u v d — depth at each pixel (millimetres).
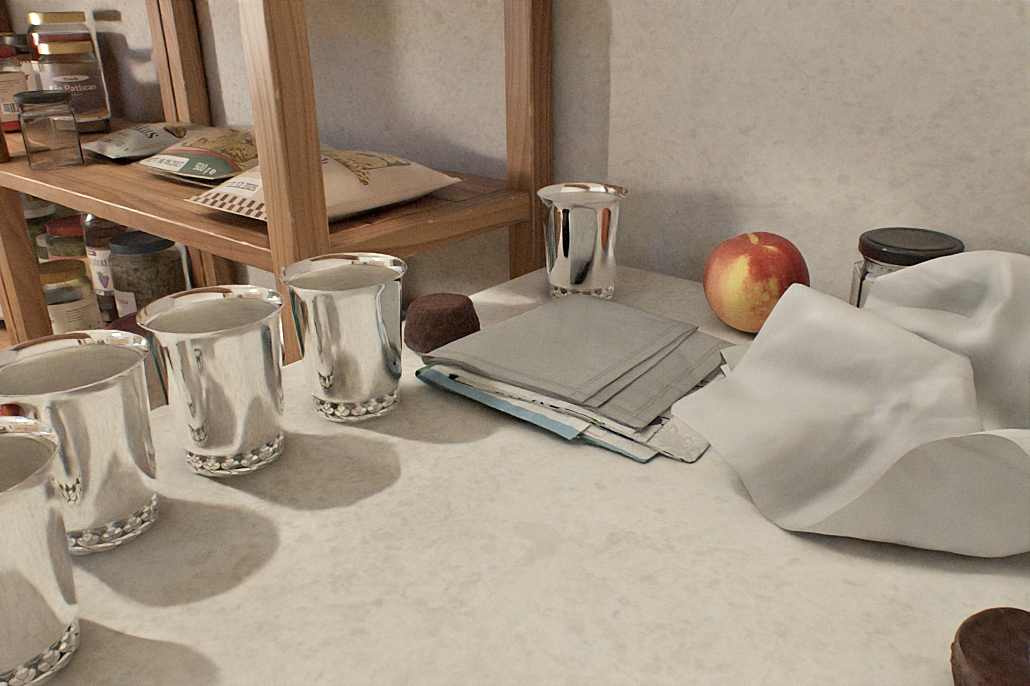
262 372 429
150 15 1186
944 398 379
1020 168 579
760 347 434
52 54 1295
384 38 948
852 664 312
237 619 342
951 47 584
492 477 438
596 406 476
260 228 718
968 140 595
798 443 401
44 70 1199
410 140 970
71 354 404
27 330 1102
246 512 412
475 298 693
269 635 333
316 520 405
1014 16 555
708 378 525
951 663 283
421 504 416
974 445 335
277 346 439
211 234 710
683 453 451
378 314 472
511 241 862
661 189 771
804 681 305
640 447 456
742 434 400
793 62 658
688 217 761
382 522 402
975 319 472
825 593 349
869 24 614
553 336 568
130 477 381
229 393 421
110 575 369
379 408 498
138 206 803
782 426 402
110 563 377
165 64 1199
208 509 415
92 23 1383
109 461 370
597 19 761
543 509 410
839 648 320
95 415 358
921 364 386
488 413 504
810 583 355
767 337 429
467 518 404
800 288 418
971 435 329
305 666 317
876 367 401
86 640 332
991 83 575
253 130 918
